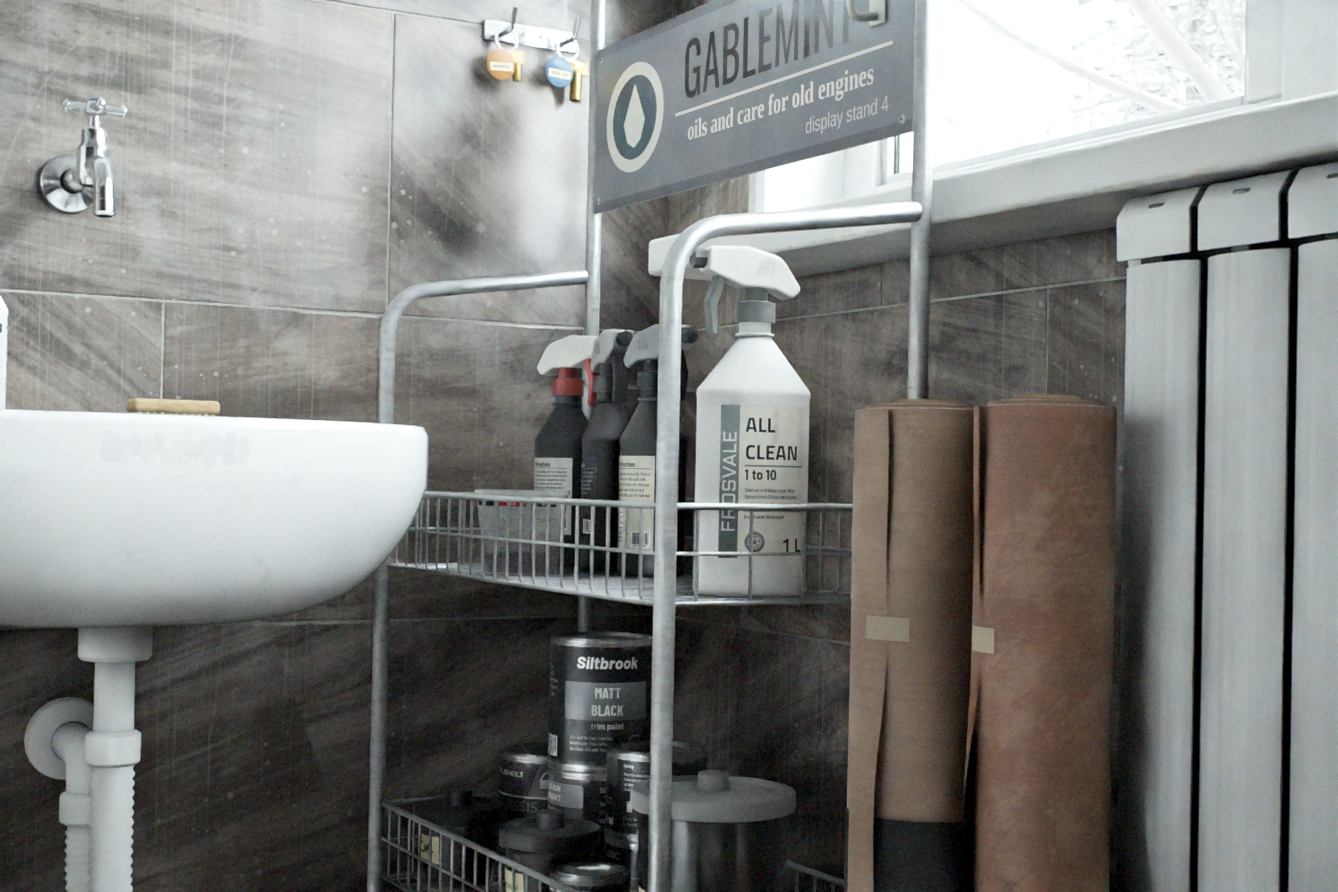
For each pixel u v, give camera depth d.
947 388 1.729
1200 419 1.331
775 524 1.502
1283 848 1.254
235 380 1.956
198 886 1.935
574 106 2.158
